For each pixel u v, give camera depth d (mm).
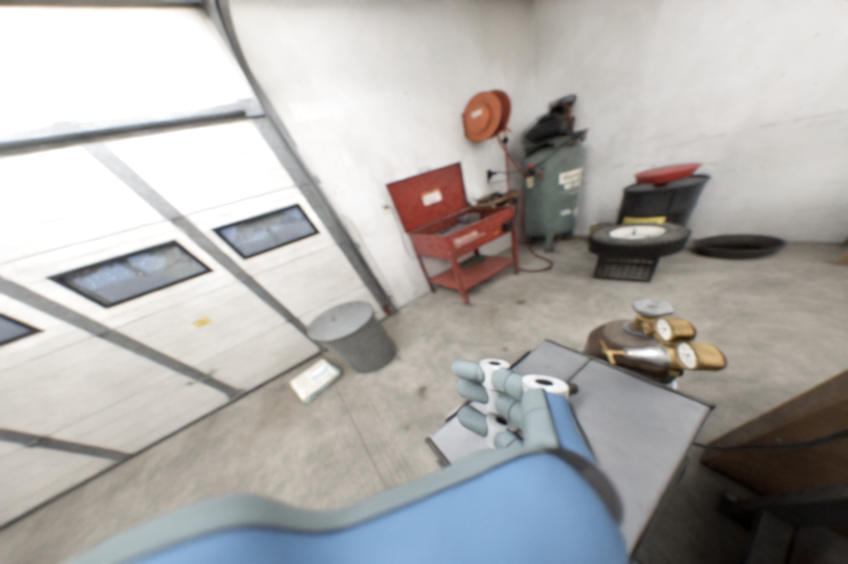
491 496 65
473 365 192
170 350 1396
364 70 1382
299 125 1325
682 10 1376
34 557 1124
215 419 1632
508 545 55
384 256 1999
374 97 1468
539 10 1787
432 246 1802
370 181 1671
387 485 988
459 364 198
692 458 809
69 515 1275
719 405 920
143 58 962
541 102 2156
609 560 60
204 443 1466
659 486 315
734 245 1758
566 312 1625
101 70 922
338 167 1522
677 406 391
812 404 481
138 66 963
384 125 1567
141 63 964
